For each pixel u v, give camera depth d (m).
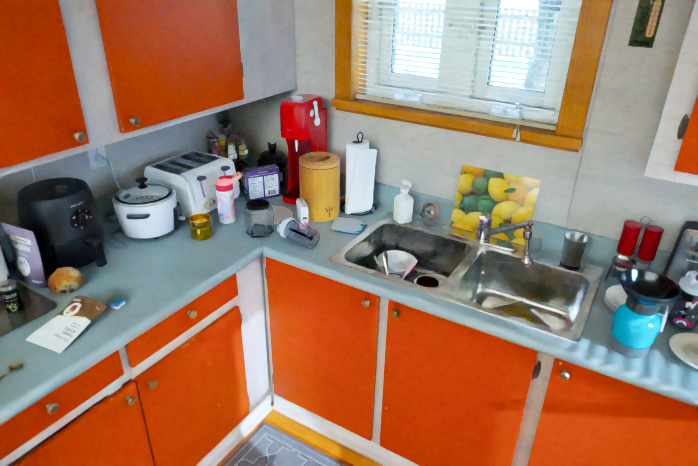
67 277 1.625
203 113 1.869
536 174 1.895
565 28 1.791
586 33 1.625
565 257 1.803
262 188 2.267
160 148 2.251
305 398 2.197
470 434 1.792
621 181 1.756
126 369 1.580
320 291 1.901
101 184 2.052
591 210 1.844
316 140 2.181
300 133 2.091
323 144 2.244
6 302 1.508
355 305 1.837
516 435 1.690
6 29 1.247
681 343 1.457
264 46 2.049
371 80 2.213
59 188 1.661
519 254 1.900
